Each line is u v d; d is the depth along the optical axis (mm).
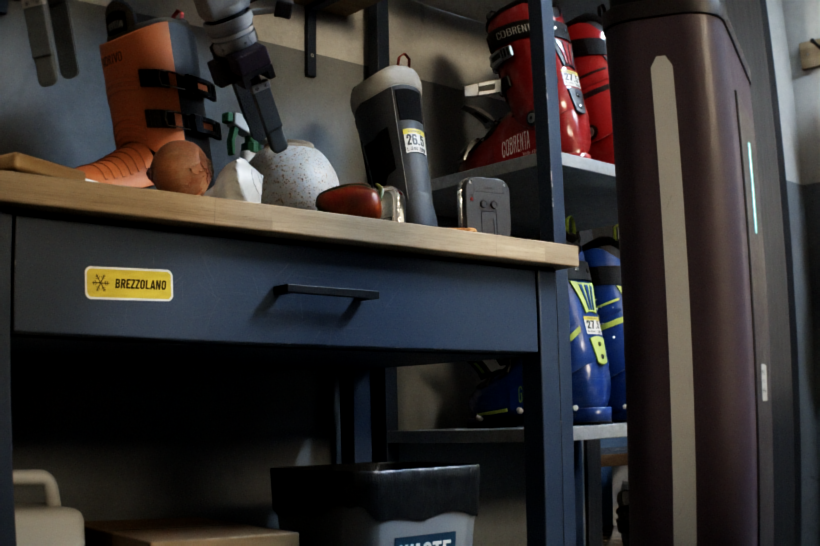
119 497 1639
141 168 1450
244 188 1331
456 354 1527
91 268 1116
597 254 2004
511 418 1944
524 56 1939
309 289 1273
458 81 2276
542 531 1548
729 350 815
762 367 903
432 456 2098
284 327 1279
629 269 856
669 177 843
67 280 1096
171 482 1707
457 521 1513
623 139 868
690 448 811
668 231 839
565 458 1665
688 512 806
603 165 1820
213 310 1215
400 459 2042
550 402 1579
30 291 1065
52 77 1204
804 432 3141
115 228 1142
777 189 3179
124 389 1672
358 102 1786
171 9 1813
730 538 794
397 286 1407
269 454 1844
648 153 853
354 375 1893
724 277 822
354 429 1879
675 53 852
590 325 1872
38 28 1185
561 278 1707
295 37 1993
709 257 824
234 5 1422
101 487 1620
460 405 2166
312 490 1482
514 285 1559
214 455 1769
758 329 891
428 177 1729
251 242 1262
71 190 1076
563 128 1885
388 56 2081
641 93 860
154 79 1481
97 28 1709
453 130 2246
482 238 1479
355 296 1319
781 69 3314
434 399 2120
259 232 1247
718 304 819
